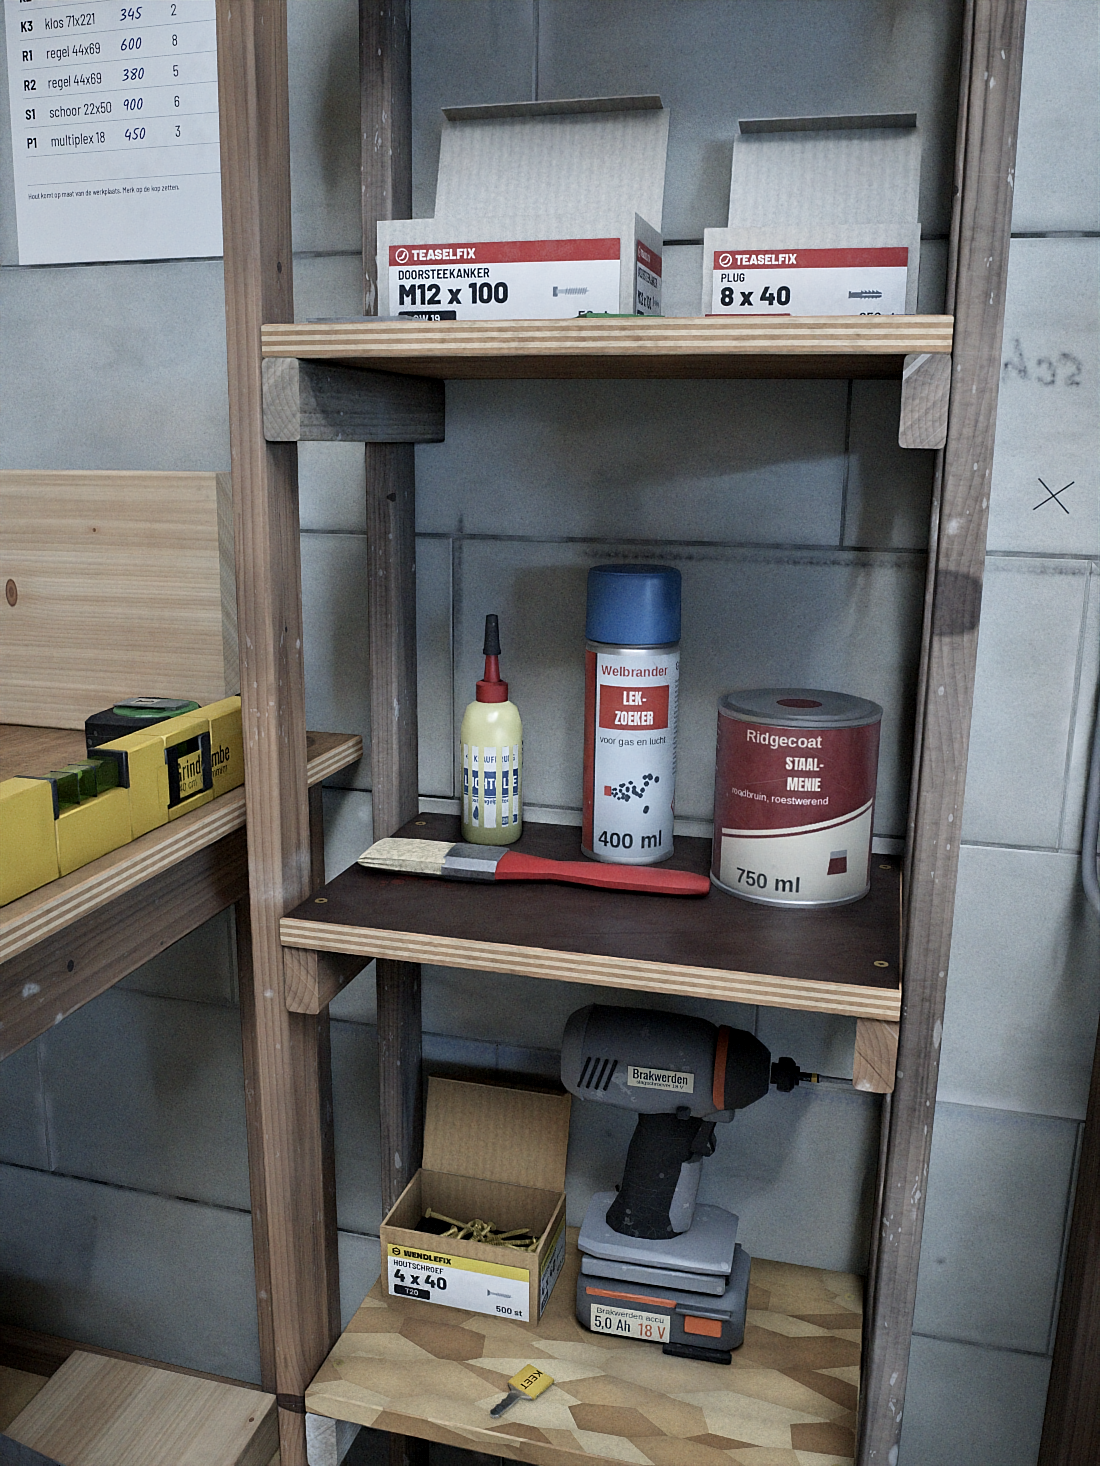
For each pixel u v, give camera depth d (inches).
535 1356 33.90
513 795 34.75
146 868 26.80
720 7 31.19
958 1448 38.04
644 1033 33.00
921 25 30.07
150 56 35.38
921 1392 37.96
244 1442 37.87
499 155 32.70
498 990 38.83
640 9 31.70
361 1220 42.15
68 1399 39.42
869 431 32.45
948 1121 35.87
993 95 21.92
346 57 33.93
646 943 28.11
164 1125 43.54
